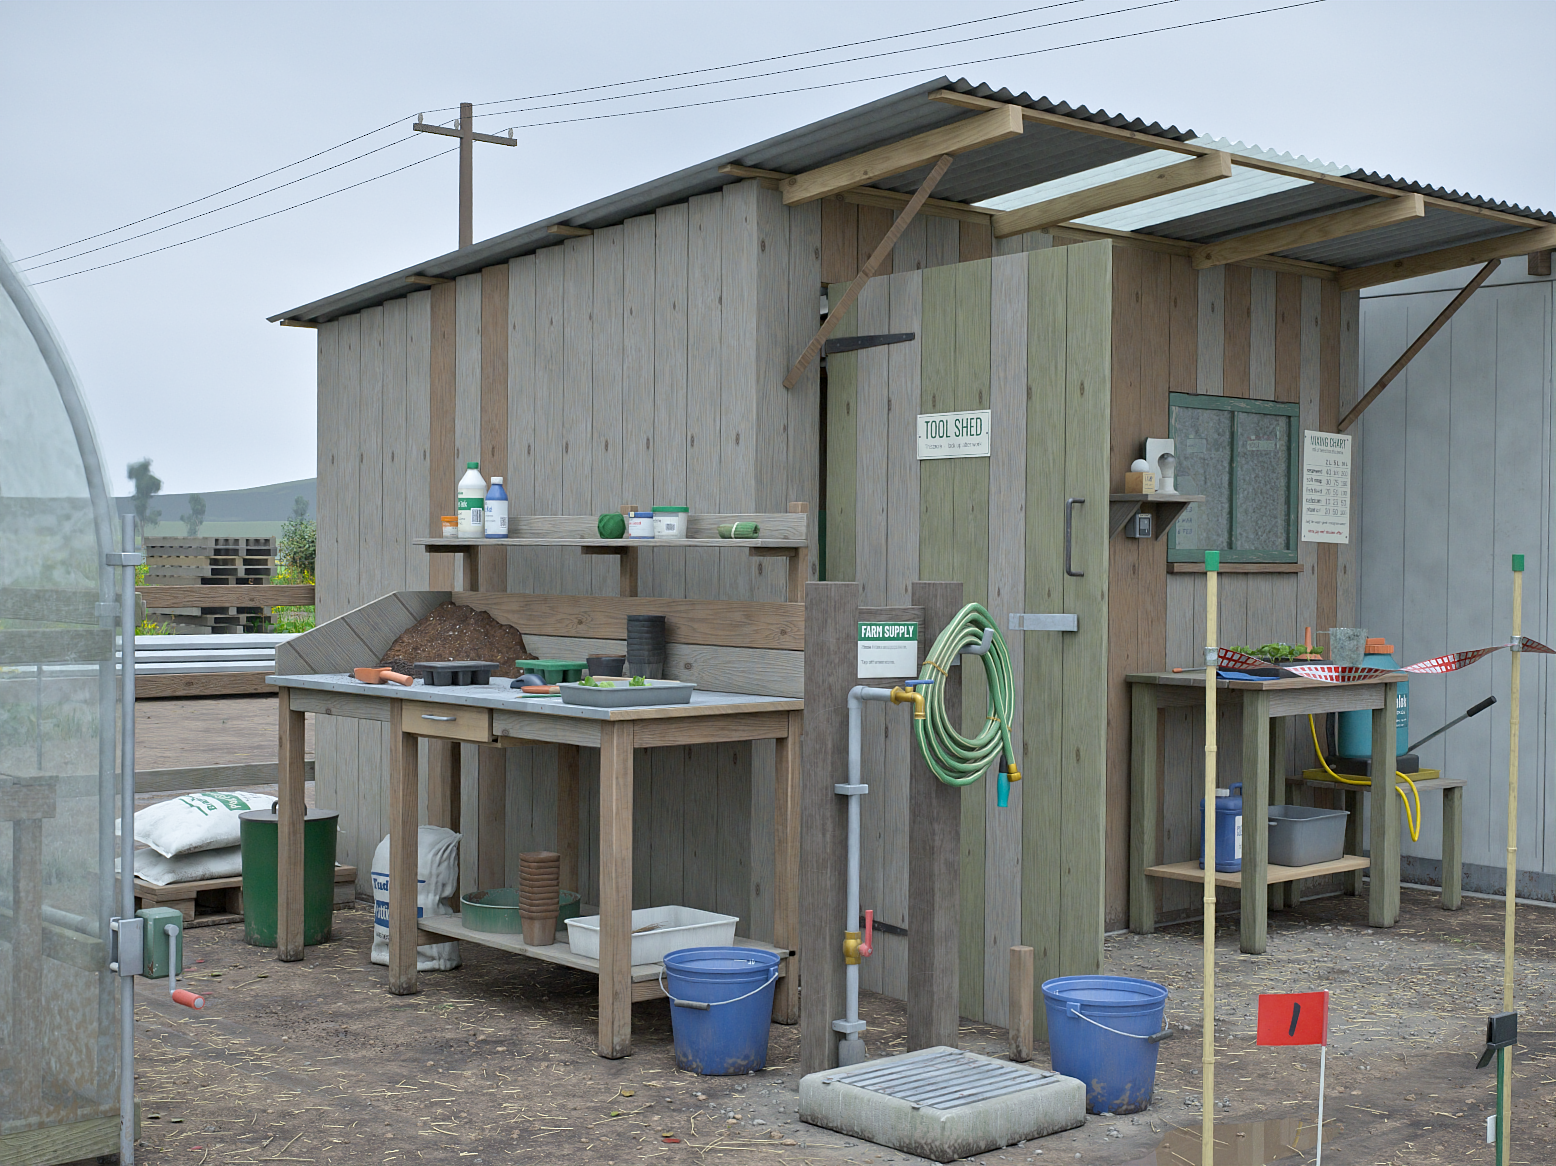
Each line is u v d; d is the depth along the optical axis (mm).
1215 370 7330
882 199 6261
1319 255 7596
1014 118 5349
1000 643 5098
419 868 6275
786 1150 4444
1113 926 7021
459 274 7072
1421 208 6616
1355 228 6757
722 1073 5061
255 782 8561
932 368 5692
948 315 5636
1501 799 7830
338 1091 4894
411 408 7231
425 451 7168
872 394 5904
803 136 5665
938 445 5664
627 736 5222
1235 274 7397
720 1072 5061
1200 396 7276
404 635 6675
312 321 7758
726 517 5841
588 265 6485
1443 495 7997
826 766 4833
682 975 5066
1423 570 8062
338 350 7589
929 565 5706
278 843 6433
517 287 6765
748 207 5935
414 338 7214
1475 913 7469
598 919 5602
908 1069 4743
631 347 6330
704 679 5907
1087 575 5206
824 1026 4844
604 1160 4354
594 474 6470
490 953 6576
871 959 5919
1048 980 4915
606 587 6429
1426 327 8046
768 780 5983
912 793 5119
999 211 6576
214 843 7036
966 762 5049
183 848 6948
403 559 7275
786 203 5964
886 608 4995
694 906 6132
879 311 5877
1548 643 7689
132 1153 4203
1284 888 7566
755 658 5747
